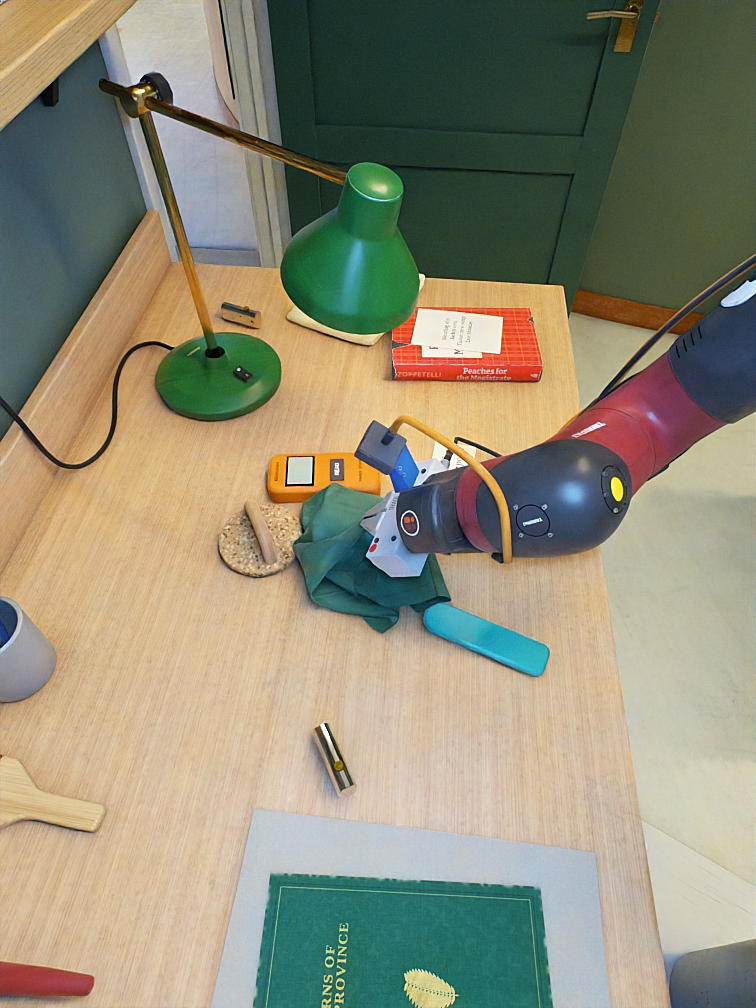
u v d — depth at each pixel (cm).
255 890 54.0
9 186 74.6
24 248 78.0
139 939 52.1
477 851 55.9
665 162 207.0
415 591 70.8
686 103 194.0
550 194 202.3
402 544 61.5
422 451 85.6
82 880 54.6
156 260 107.2
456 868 55.1
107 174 96.0
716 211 212.4
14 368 77.7
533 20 168.8
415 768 60.4
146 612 70.3
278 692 64.8
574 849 56.3
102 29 52.5
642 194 216.2
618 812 58.2
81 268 90.8
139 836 56.7
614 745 61.9
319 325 100.4
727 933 127.6
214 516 78.6
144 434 87.1
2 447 73.1
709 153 201.2
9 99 42.0
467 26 171.1
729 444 211.7
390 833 56.7
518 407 91.1
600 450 50.6
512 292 108.6
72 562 74.3
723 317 49.8
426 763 60.6
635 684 160.1
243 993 49.8
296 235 64.5
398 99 185.7
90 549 75.4
